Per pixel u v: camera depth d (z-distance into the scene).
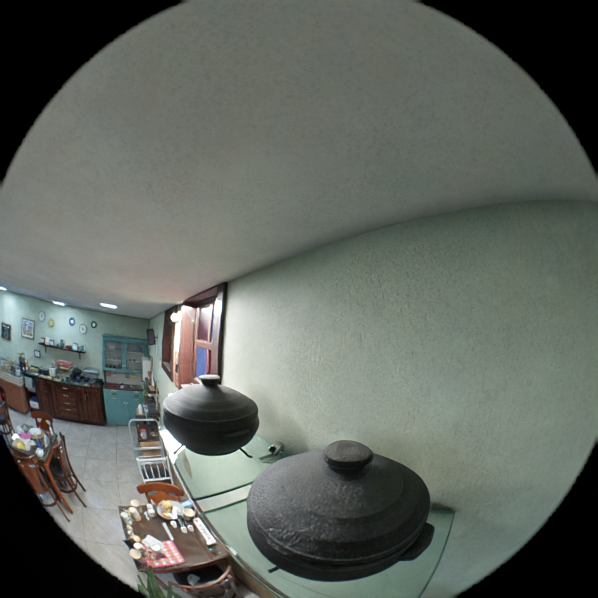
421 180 0.183
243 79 0.081
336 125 0.133
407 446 0.221
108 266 0.469
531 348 0.125
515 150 0.071
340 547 0.068
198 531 0.629
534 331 0.125
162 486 0.929
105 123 0.065
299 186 0.227
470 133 0.091
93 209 0.190
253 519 0.106
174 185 0.203
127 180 0.164
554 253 0.098
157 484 0.912
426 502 0.100
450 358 0.210
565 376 0.069
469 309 0.200
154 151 0.136
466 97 0.055
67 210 0.154
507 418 0.129
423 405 0.222
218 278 0.645
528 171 0.081
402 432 0.233
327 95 0.100
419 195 0.210
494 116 0.054
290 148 0.166
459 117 0.080
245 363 0.535
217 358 0.636
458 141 0.108
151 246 0.376
